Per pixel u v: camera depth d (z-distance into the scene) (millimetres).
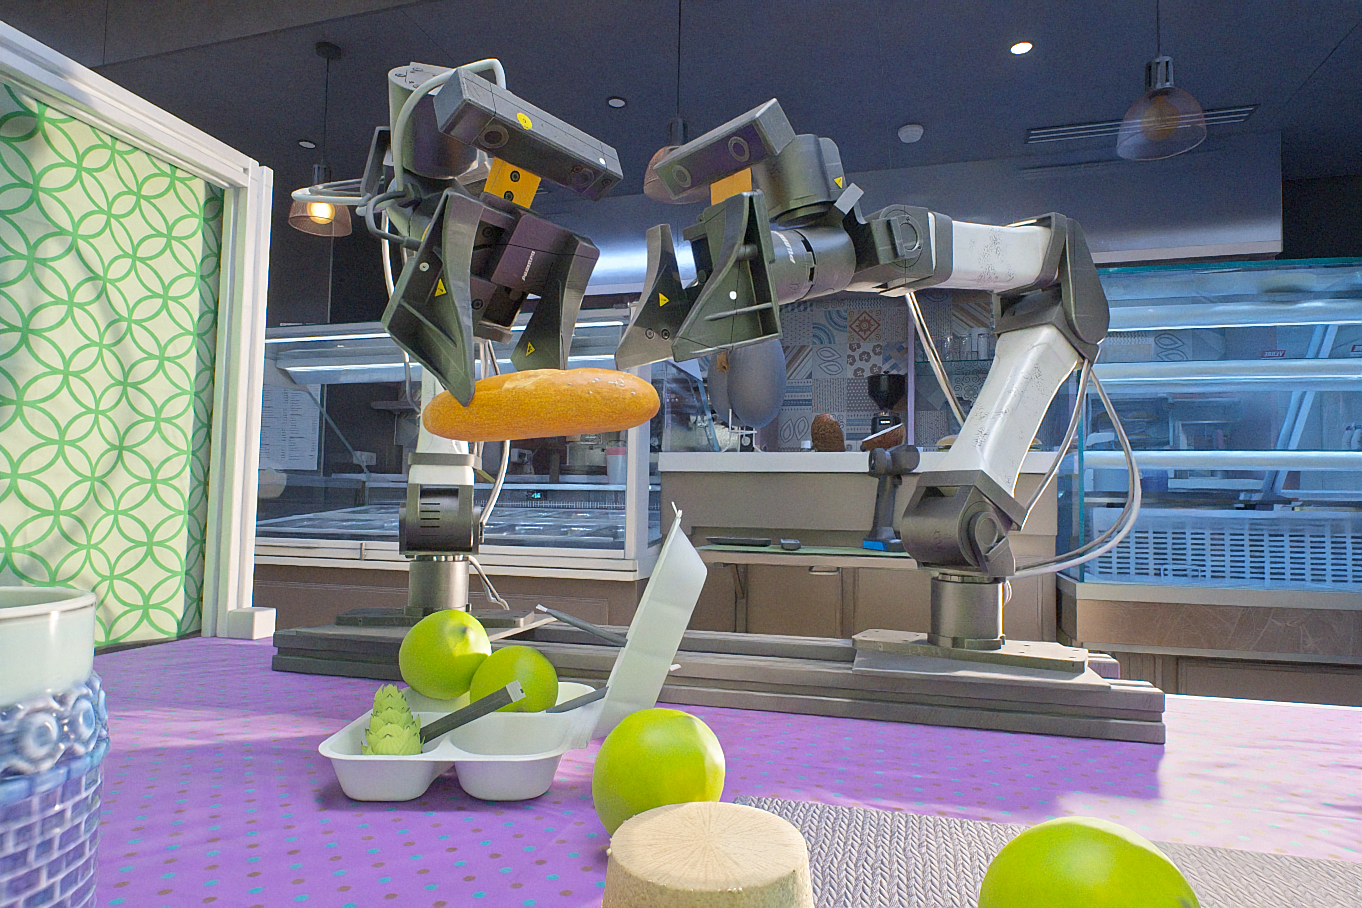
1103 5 2613
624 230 4280
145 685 731
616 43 2878
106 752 223
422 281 474
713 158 565
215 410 1008
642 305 582
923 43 2843
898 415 4216
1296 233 3915
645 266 4239
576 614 1963
